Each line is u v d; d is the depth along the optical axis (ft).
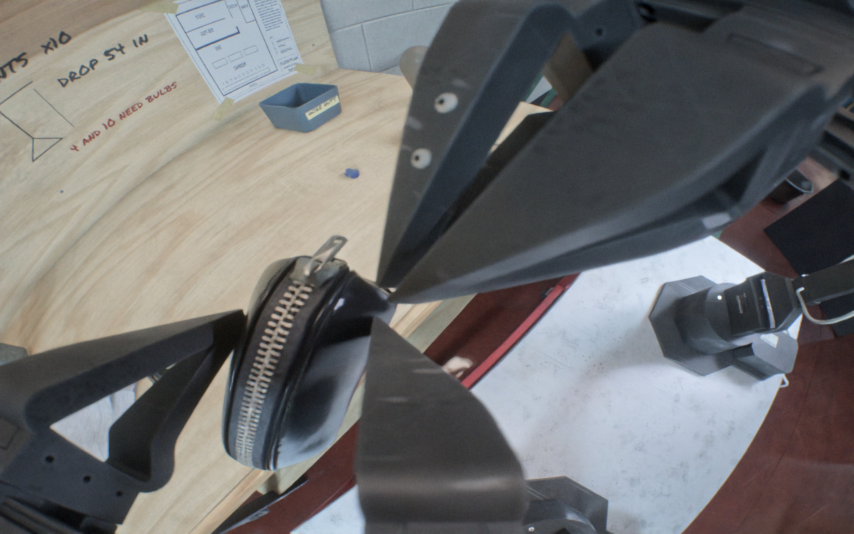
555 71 0.184
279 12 1.292
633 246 0.181
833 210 3.047
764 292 1.063
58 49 0.588
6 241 0.908
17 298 1.072
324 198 1.325
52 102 0.752
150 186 1.466
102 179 1.266
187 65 1.193
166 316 1.073
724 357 1.331
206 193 1.391
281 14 1.315
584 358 1.416
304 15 1.431
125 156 1.304
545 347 1.452
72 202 1.175
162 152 1.496
